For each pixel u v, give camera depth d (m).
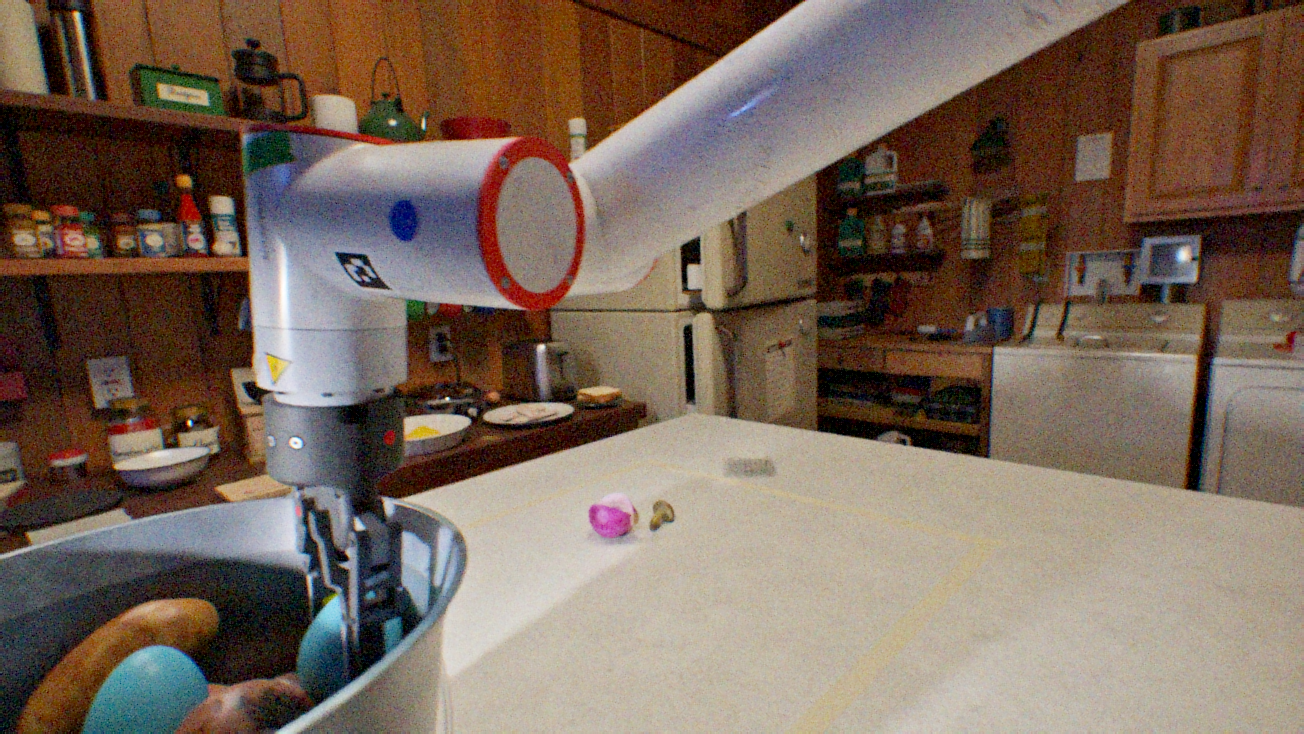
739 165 0.312
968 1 0.254
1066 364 2.544
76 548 0.397
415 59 1.913
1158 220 2.879
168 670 0.345
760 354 1.994
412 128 1.717
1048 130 3.127
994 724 0.514
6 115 1.184
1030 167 3.205
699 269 1.804
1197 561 0.768
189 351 1.553
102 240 1.418
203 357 1.578
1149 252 2.805
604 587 0.772
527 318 2.294
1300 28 2.283
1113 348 2.492
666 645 0.645
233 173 1.591
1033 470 1.126
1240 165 2.450
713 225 0.353
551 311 2.372
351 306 0.325
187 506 1.127
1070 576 0.746
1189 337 2.639
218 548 0.438
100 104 1.227
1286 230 2.605
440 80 1.977
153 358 1.502
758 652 0.626
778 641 0.643
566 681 0.594
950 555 0.814
